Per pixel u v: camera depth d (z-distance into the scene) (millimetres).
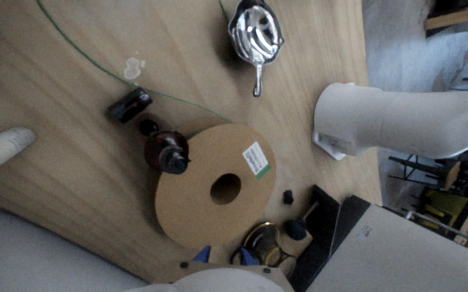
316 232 535
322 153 526
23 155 221
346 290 486
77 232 266
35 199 235
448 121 293
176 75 282
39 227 250
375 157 711
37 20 203
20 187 226
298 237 473
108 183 270
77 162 246
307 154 492
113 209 282
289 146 449
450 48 3197
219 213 304
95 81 236
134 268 322
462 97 296
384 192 3351
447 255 464
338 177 604
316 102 461
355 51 492
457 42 3273
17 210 230
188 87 296
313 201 548
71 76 224
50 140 229
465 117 283
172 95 286
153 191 303
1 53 197
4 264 194
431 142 312
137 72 256
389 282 467
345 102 419
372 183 755
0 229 213
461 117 285
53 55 213
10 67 201
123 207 289
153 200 306
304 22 383
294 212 525
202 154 264
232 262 434
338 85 462
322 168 544
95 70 233
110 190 274
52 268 226
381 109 364
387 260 497
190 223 281
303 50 399
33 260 216
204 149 263
